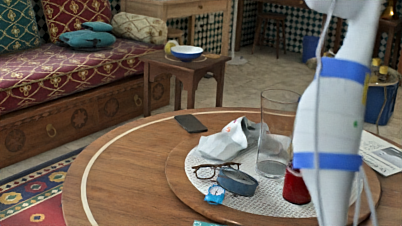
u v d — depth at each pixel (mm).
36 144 2535
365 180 564
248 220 1028
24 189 2194
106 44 2920
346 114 580
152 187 1203
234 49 5179
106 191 1171
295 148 613
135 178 1243
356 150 589
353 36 620
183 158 1304
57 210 2047
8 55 2745
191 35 4419
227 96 3683
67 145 2699
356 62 590
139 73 3088
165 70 2742
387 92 3162
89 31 2897
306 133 594
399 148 1494
